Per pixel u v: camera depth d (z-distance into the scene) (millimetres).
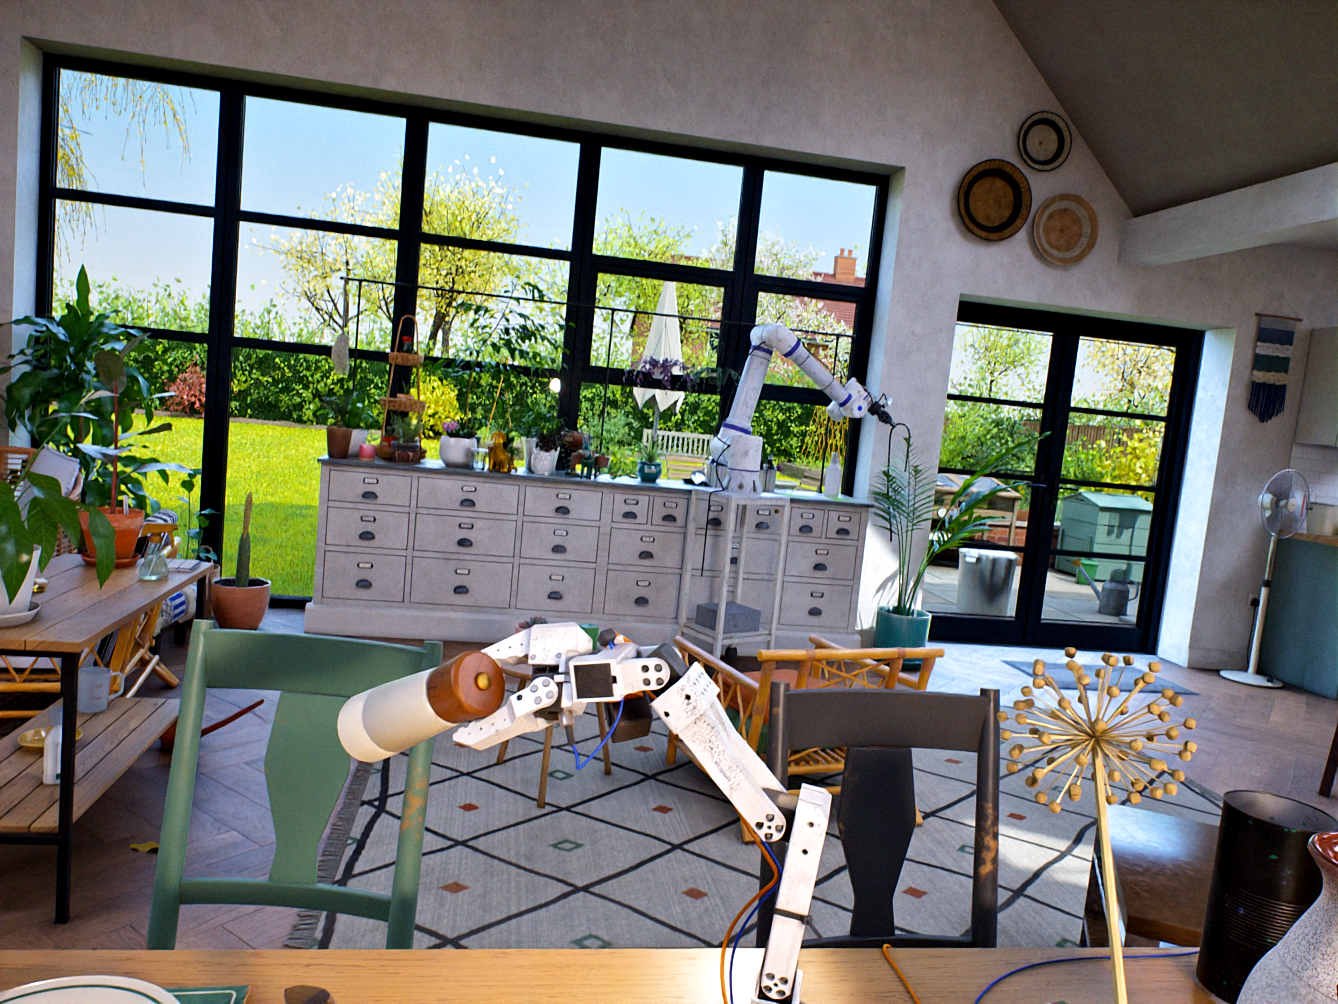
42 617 2278
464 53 4926
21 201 4718
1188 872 2003
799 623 5292
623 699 773
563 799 3124
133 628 3345
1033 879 2880
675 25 5083
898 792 1410
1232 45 4287
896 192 5483
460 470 4868
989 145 5440
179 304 34030
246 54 4760
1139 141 5170
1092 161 5553
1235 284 5791
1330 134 4194
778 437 26166
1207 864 2051
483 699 719
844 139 5300
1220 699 5298
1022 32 5326
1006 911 2668
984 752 1417
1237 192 4743
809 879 682
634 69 5074
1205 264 5744
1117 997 408
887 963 991
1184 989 996
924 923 2559
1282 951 642
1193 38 4431
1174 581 6187
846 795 1391
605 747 3344
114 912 2257
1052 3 4994
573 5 4987
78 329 4692
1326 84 4046
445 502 4902
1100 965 1027
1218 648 6058
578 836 2871
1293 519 5683
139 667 4049
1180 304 5746
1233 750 4383
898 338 5481
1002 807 3420
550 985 898
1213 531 5957
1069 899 2775
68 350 4698
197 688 1368
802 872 683
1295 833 930
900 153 5361
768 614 5256
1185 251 5141
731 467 4772
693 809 3145
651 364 5300
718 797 3263
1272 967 641
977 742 1428
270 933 2234
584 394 25411
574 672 702
